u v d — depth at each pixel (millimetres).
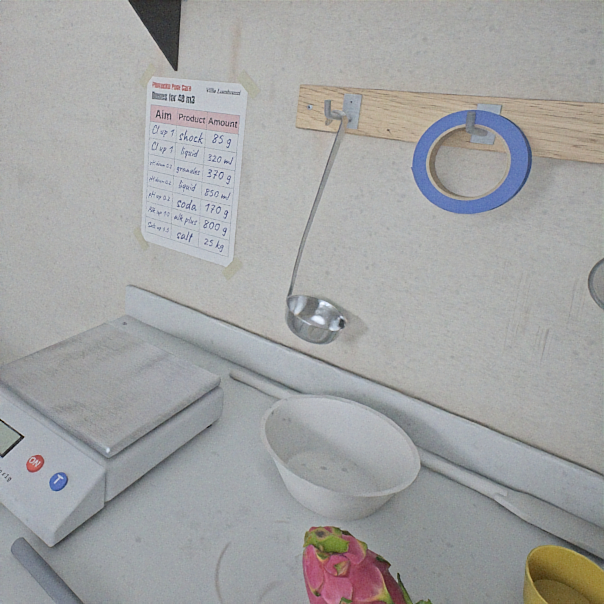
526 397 687
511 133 591
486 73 658
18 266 1340
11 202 1315
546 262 651
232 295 944
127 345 823
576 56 605
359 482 680
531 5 622
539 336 667
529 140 626
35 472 610
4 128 1284
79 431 631
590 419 651
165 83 960
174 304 1003
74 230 1183
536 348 671
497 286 686
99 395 697
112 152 1072
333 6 757
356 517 619
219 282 957
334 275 819
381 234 765
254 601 526
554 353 661
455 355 730
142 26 974
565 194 629
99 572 544
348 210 789
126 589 529
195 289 994
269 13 818
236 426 772
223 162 909
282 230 862
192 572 550
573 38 605
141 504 627
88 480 590
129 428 639
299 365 853
